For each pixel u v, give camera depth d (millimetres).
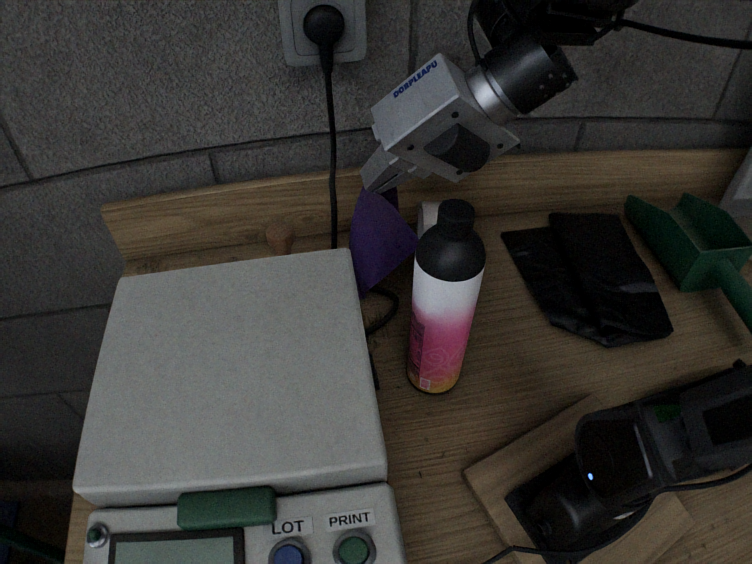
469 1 451
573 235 576
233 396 280
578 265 534
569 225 589
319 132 544
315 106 518
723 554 322
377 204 449
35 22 374
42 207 535
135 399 276
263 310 327
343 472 258
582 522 279
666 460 206
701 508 353
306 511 255
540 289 524
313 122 533
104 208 510
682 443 209
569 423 407
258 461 251
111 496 243
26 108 436
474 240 321
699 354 469
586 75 536
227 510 240
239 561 230
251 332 314
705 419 188
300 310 327
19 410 877
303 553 233
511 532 342
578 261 538
